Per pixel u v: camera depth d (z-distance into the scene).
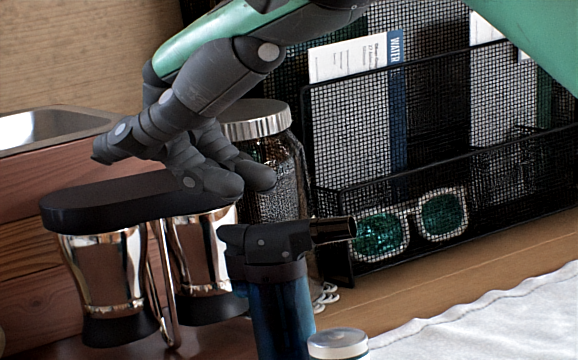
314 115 1.287
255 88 1.365
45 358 1.107
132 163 1.149
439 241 1.342
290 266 0.980
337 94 1.291
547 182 1.404
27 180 1.103
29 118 1.228
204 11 1.333
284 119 1.221
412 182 1.372
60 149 1.114
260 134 1.202
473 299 1.242
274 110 1.221
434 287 1.279
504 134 1.427
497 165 1.365
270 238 0.979
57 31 1.309
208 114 0.910
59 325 1.138
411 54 1.400
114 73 1.347
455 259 1.343
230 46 0.889
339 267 1.300
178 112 0.908
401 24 1.374
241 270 0.989
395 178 1.302
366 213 1.313
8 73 1.290
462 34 1.420
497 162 1.433
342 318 1.229
